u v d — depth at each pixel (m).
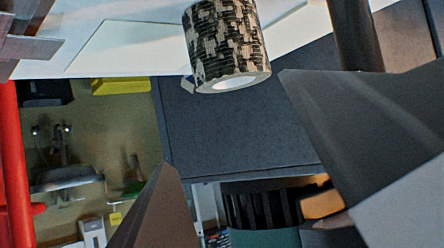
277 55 0.387
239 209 0.657
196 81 0.230
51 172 2.127
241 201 0.684
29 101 2.333
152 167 2.836
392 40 0.411
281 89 0.490
